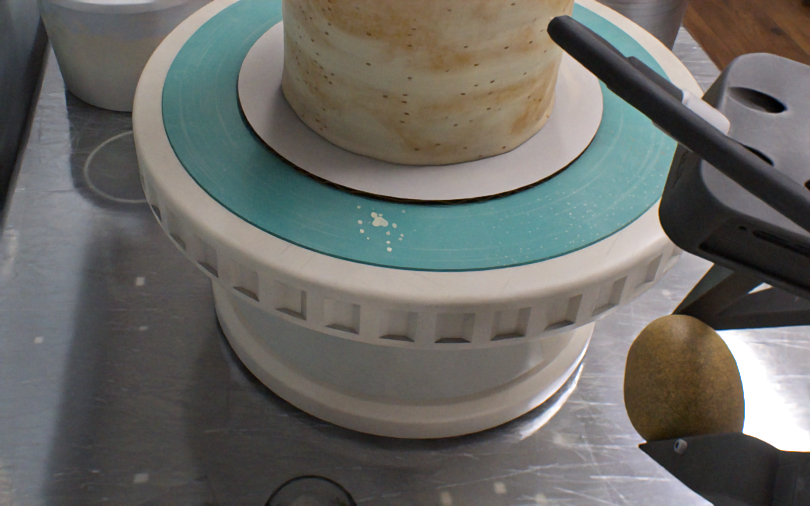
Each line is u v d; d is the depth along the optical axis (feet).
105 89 2.407
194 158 1.485
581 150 1.497
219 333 1.863
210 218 1.379
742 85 0.712
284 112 1.569
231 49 1.748
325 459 1.645
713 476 0.903
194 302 1.927
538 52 1.395
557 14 1.387
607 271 1.311
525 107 1.459
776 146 0.686
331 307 1.312
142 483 1.610
